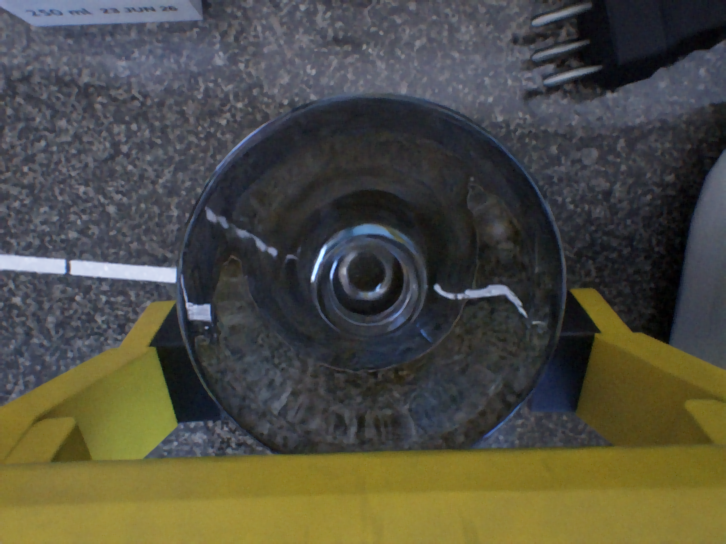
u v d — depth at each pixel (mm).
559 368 85
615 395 81
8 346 180
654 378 74
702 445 51
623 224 179
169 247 177
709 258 156
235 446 187
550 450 51
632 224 179
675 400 72
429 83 171
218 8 166
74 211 174
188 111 170
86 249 176
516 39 169
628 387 78
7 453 61
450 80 171
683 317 166
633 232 179
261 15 167
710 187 161
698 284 160
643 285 182
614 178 177
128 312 179
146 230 176
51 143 171
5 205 173
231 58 168
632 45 151
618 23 150
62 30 166
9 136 170
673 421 73
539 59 164
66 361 181
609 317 85
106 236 176
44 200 173
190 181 174
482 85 171
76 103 169
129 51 167
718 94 173
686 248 171
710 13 151
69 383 73
